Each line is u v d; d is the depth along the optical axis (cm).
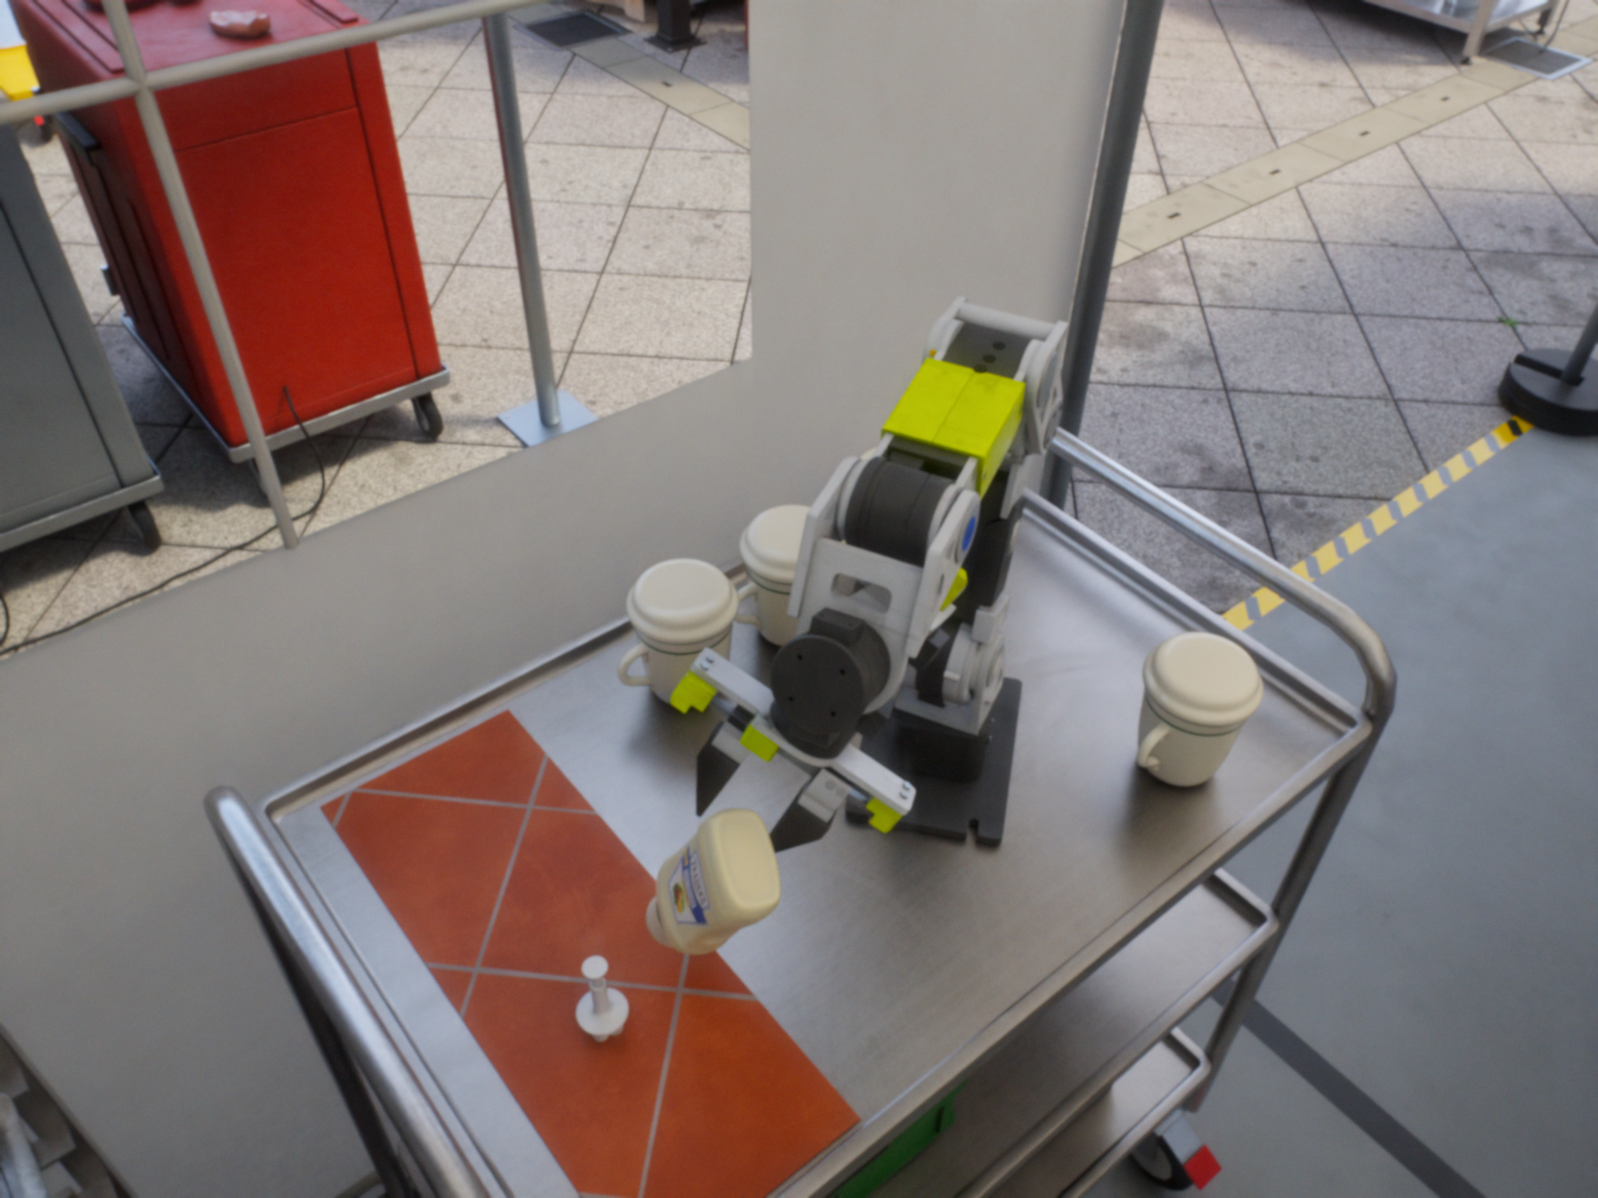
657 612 104.8
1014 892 99.6
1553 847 211.4
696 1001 91.9
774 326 128.1
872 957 95.1
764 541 111.4
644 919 96.8
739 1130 85.1
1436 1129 175.9
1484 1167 172.2
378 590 114.8
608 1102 86.3
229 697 111.1
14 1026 114.0
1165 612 123.4
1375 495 280.7
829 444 143.5
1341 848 210.4
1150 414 302.1
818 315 131.1
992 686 101.8
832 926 97.0
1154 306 338.9
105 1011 120.3
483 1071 88.0
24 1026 114.7
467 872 99.6
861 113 119.6
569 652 116.0
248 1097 140.0
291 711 116.1
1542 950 197.0
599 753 109.0
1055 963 95.1
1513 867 208.3
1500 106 444.1
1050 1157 144.8
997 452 78.9
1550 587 259.0
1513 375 303.1
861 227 127.9
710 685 80.4
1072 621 122.2
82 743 104.0
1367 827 213.6
